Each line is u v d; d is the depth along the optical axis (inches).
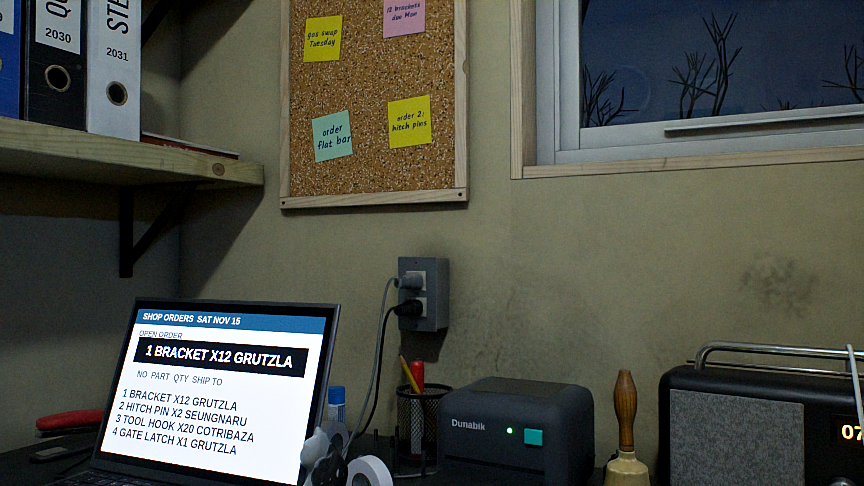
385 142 40.25
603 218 34.47
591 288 34.69
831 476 24.41
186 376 30.87
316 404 27.63
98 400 42.63
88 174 37.76
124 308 44.51
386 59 40.34
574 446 27.63
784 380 26.11
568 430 26.87
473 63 38.10
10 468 33.29
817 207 29.99
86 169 35.56
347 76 41.65
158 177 39.31
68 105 31.65
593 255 34.68
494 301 37.20
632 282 33.72
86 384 41.86
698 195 32.35
